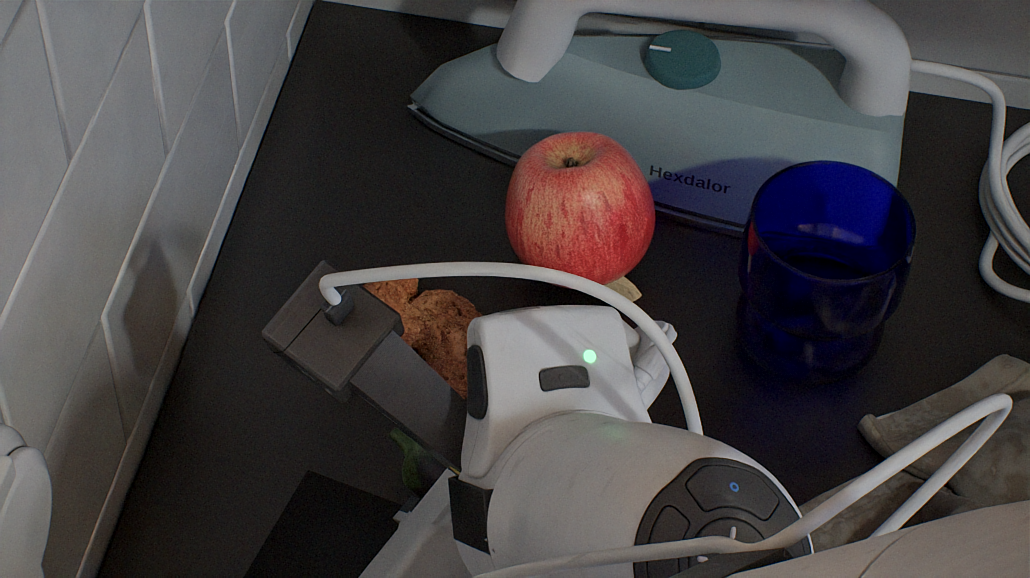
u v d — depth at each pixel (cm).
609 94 111.1
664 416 105.7
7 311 80.4
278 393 106.0
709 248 113.1
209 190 108.1
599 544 70.6
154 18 93.0
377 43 122.7
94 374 93.2
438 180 115.8
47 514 80.8
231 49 107.7
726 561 60.4
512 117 114.3
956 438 101.9
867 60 106.7
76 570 95.8
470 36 123.3
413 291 109.4
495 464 81.7
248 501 101.7
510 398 82.6
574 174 105.3
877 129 108.7
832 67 111.6
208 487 102.2
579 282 74.9
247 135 114.8
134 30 90.6
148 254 98.6
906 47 107.3
